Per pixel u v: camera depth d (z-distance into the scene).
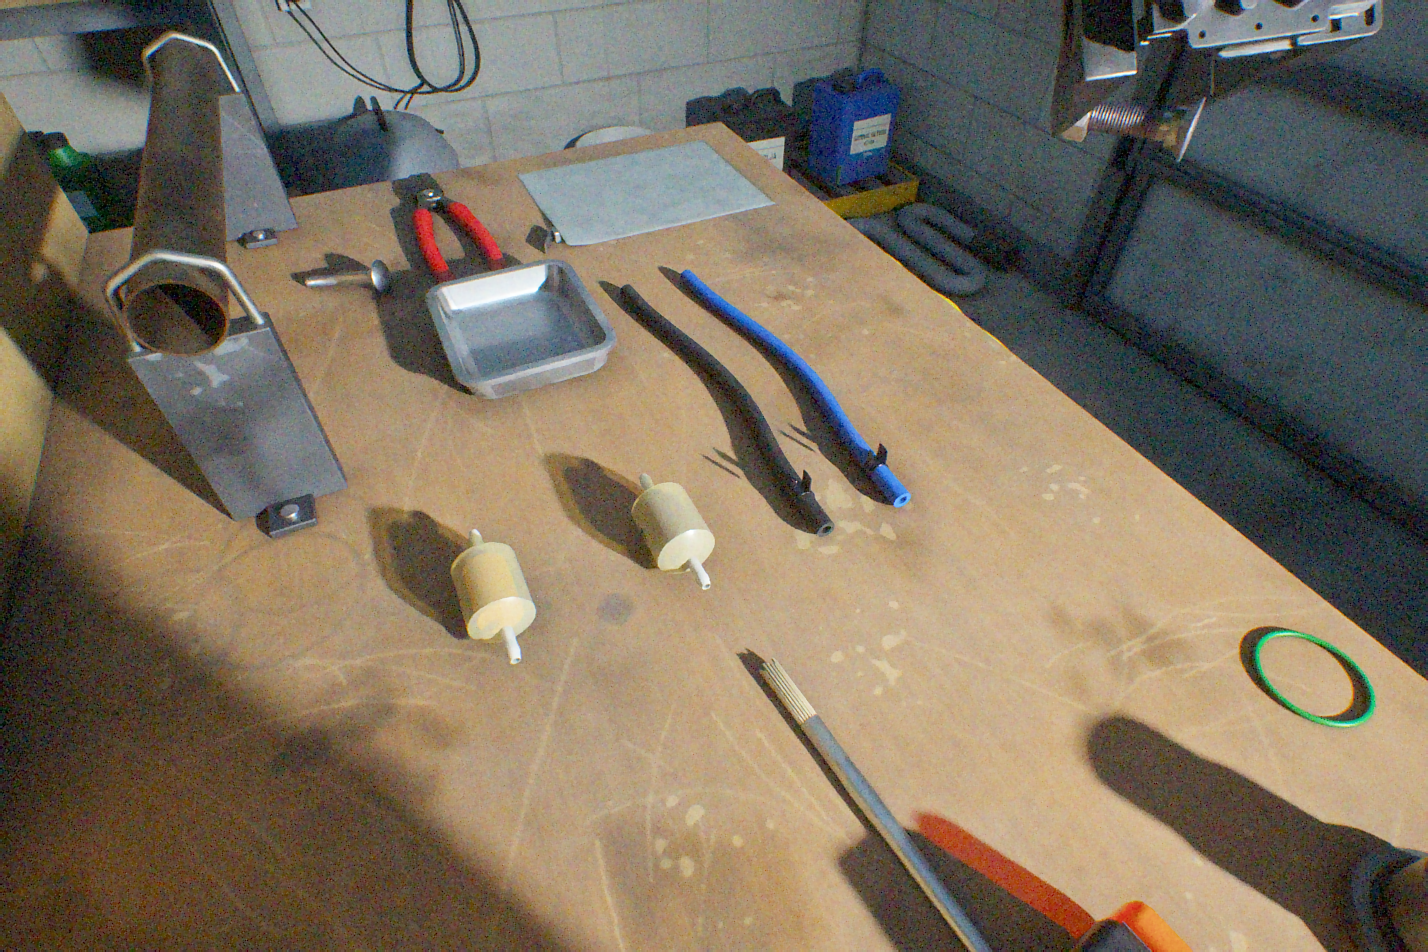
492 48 2.185
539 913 0.281
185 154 0.409
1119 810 0.309
